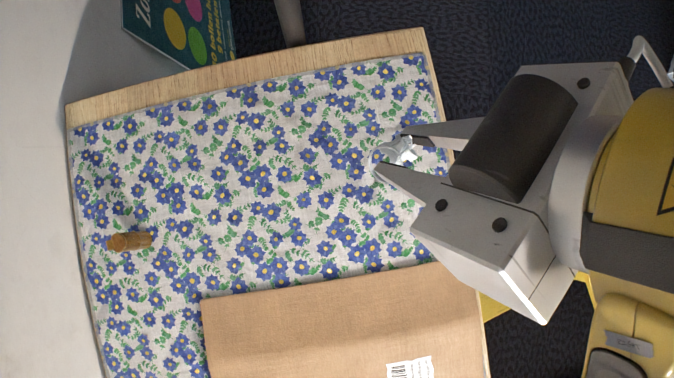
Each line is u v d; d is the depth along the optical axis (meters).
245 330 0.411
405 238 0.427
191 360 0.418
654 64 0.172
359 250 0.426
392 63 0.439
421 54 0.440
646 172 0.097
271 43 1.243
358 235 0.427
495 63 1.239
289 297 0.418
